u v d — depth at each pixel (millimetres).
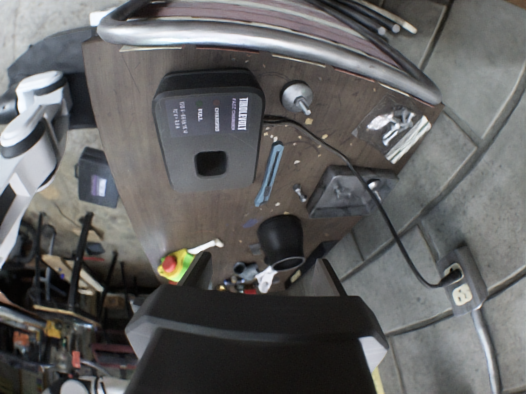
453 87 252
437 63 271
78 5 495
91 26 551
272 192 396
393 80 184
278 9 322
